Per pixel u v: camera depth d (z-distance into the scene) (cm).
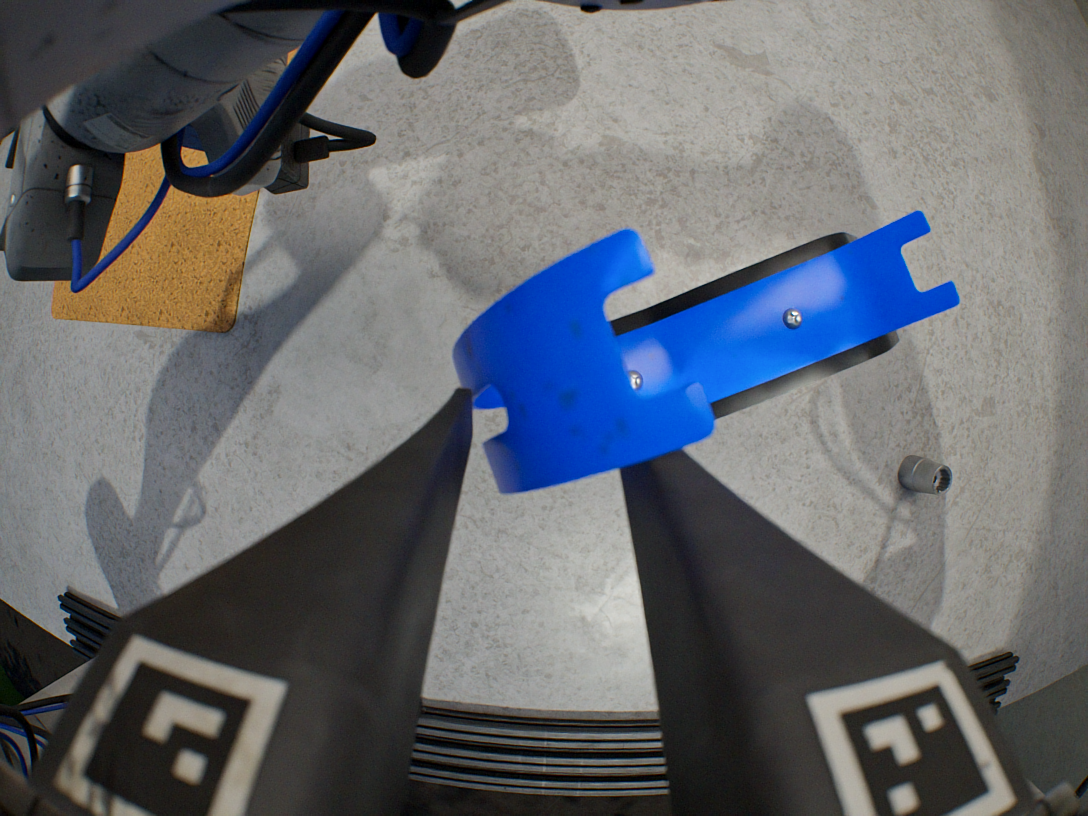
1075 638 35.1
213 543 37.4
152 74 8.1
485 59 34.8
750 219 34.8
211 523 37.3
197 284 36.1
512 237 35.4
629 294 35.4
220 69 9.1
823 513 35.6
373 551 5.1
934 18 32.6
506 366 9.0
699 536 5.8
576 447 8.2
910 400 34.9
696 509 6.3
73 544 38.3
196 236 35.9
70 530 38.2
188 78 8.9
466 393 10.0
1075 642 35.2
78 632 37.2
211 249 35.9
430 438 7.9
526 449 9.1
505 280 35.6
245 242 35.8
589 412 7.9
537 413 8.6
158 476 37.3
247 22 7.6
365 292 35.9
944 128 33.5
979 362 34.5
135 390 37.0
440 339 35.9
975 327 34.4
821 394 35.2
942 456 35.0
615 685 36.7
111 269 36.4
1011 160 33.2
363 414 36.3
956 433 34.9
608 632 36.5
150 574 37.9
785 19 33.6
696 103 34.5
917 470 32.7
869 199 34.3
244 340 36.4
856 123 34.0
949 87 33.2
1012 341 34.2
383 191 35.5
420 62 8.5
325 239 35.8
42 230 10.5
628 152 34.9
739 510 6.3
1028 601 35.2
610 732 35.0
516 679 37.0
